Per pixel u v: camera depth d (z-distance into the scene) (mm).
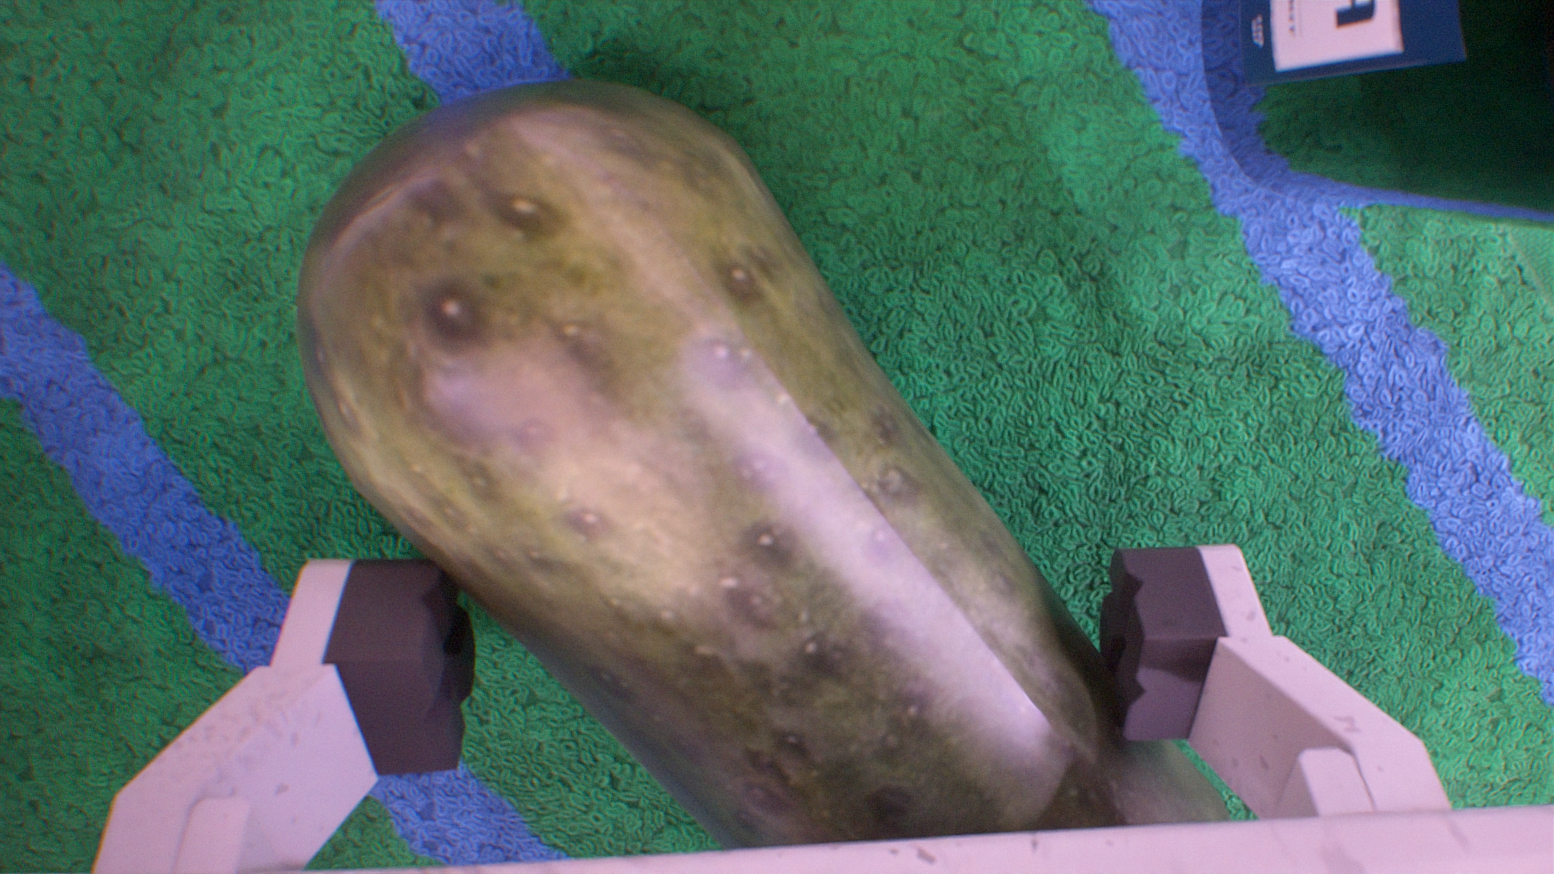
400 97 154
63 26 143
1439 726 208
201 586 169
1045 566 188
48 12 142
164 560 167
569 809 189
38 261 151
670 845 194
